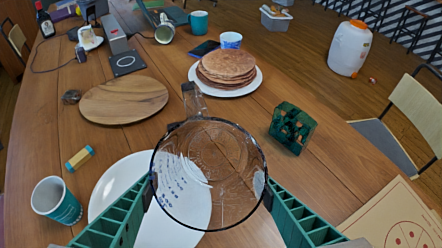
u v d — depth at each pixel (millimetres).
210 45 863
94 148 492
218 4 3637
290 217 96
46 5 2137
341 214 415
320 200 438
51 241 323
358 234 347
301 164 501
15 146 464
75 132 521
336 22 3522
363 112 1801
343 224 361
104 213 85
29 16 1646
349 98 1926
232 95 635
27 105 583
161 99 611
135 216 96
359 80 2176
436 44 2469
